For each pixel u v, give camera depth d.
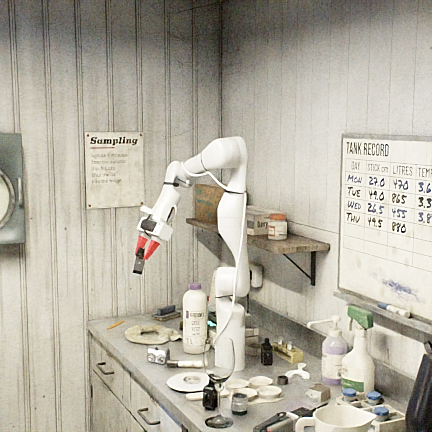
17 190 2.629
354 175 2.210
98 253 2.922
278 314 2.694
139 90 2.900
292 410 2.028
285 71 2.573
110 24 2.817
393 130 2.056
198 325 2.486
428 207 1.922
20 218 2.646
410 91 1.983
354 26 2.193
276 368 2.364
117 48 2.845
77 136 2.824
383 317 2.148
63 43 2.756
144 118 2.930
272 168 2.697
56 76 2.760
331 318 2.217
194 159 2.334
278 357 2.472
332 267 2.375
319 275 2.449
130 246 2.976
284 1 2.552
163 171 2.994
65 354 2.920
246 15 2.812
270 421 1.840
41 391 2.898
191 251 3.096
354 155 2.205
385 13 2.060
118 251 2.957
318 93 2.390
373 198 2.132
